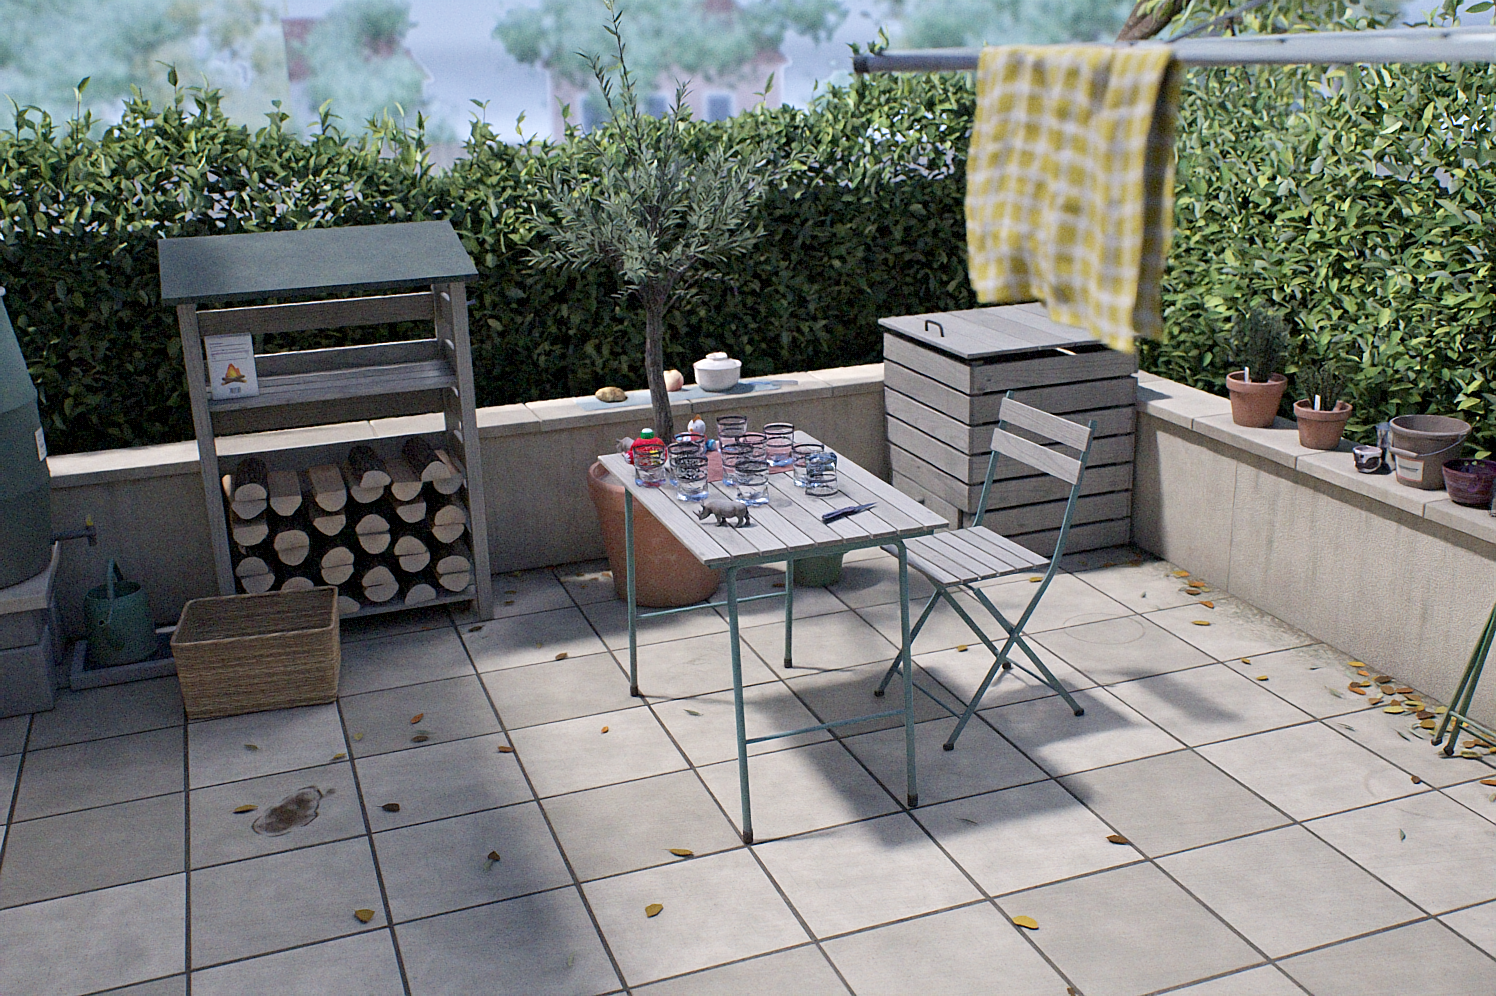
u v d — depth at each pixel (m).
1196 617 4.652
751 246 5.616
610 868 3.353
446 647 4.594
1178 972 2.934
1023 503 5.081
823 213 5.742
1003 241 1.622
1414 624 4.084
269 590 4.728
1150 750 3.819
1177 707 4.051
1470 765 3.703
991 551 3.934
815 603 4.855
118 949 3.116
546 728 4.036
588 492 4.885
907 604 3.466
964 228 5.957
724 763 3.814
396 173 5.291
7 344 4.109
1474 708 3.924
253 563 4.524
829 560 4.957
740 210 4.657
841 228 5.737
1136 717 4.000
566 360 5.489
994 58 1.620
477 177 5.376
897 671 4.139
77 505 4.658
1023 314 5.438
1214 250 5.354
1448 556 3.937
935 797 3.618
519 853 3.427
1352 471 4.235
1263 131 5.238
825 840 3.441
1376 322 4.827
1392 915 3.102
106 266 5.010
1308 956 2.972
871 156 5.820
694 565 4.809
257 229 4.946
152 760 3.932
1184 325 5.524
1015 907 3.162
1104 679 4.238
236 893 3.304
